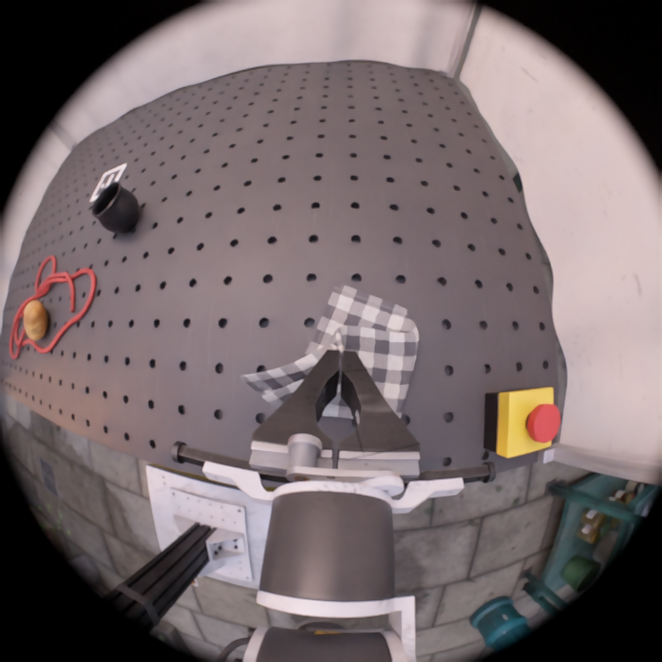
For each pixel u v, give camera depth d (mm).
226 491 474
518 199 333
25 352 278
